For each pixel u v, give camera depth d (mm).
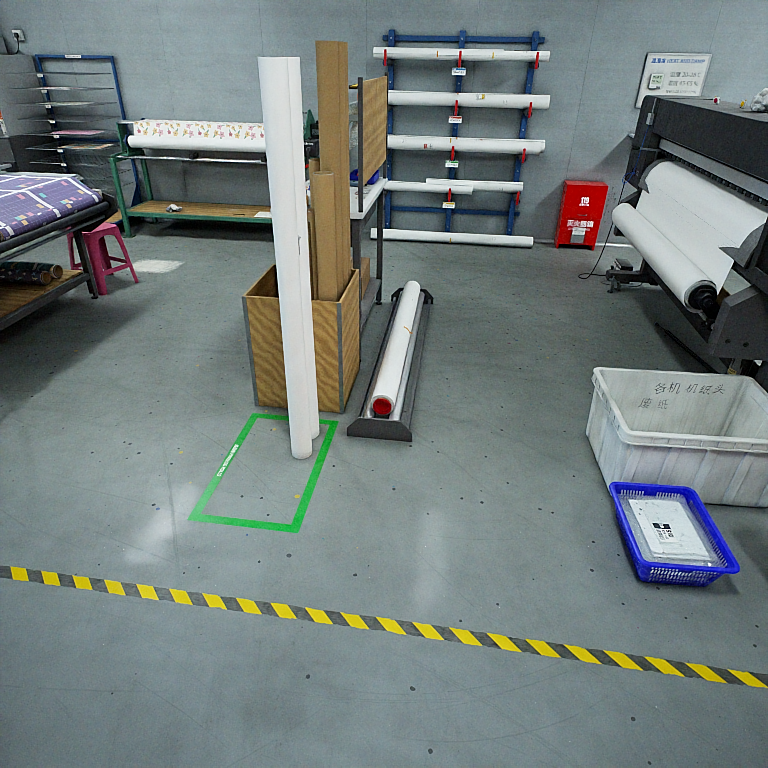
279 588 1928
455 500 2323
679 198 3246
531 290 4427
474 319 3923
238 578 1962
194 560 2028
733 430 2589
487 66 4881
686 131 3226
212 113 5409
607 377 2586
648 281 4273
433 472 2476
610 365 3365
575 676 1669
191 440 2653
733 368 2741
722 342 2488
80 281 3953
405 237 5491
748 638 1788
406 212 5633
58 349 3437
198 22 5024
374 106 2993
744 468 2189
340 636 1772
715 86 4720
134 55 5241
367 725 1539
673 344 3626
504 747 1495
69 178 3622
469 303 4175
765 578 1996
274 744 1493
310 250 2515
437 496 2342
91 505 2265
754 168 2441
